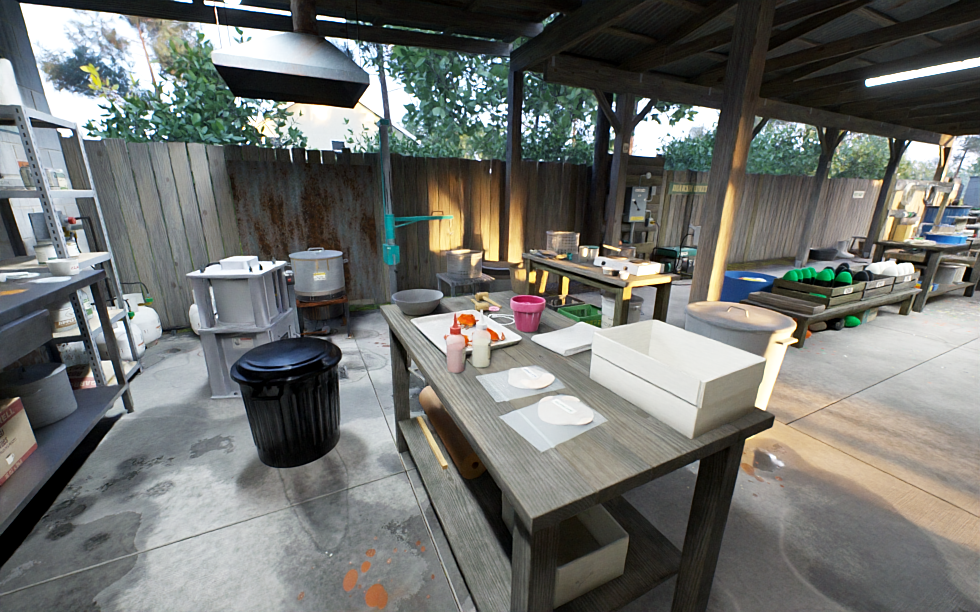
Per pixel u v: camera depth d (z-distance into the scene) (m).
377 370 2.926
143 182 3.326
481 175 4.694
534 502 0.689
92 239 3.272
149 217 3.403
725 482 1.029
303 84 3.386
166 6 3.150
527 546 0.748
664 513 1.644
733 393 0.900
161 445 2.043
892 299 4.032
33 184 2.043
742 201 7.095
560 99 7.771
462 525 1.340
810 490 1.781
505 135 7.677
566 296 3.835
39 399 1.836
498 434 0.882
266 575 1.360
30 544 1.468
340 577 1.356
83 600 1.271
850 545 1.503
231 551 1.449
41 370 1.920
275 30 3.502
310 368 1.802
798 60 4.142
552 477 0.750
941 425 2.301
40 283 1.817
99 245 3.302
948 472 1.908
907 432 2.229
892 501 1.722
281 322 2.614
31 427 1.832
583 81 4.205
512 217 4.781
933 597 1.311
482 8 3.651
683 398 0.871
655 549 1.258
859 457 2.011
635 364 0.986
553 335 1.444
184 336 3.559
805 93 6.259
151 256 3.478
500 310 1.810
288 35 2.705
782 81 5.363
